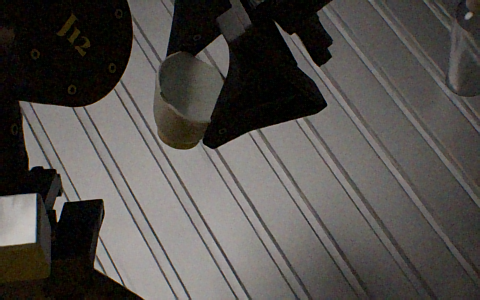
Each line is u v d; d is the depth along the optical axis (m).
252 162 0.787
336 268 0.730
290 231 0.750
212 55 0.849
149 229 0.778
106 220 0.774
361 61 0.828
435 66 0.818
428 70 0.830
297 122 0.804
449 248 0.741
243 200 0.783
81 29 0.351
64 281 0.394
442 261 0.724
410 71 0.817
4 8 0.324
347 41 0.856
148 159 0.800
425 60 0.830
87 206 0.477
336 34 0.846
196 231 0.759
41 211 0.348
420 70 0.817
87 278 0.395
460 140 0.777
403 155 0.775
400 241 0.736
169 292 0.734
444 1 0.852
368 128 0.797
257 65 0.498
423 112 0.794
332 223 0.750
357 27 0.848
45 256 0.347
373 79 0.817
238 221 0.760
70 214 0.467
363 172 0.771
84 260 0.392
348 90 0.814
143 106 0.829
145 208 0.775
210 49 0.853
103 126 0.822
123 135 0.815
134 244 0.759
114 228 0.769
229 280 0.747
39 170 0.464
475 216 0.740
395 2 0.858
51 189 0.438
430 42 0.831
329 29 0.850
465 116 0.802
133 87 0.840
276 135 0.798
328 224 0.750
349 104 0.814
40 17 0.336
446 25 0.853
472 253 0.724
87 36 0.354
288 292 0.724
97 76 0.360
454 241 0.735
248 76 0.501
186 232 0.760
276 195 0.768
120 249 0.758
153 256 0.752
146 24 0.876
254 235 0.752
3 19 0.328
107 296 0.512
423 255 0.728
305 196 0.765
